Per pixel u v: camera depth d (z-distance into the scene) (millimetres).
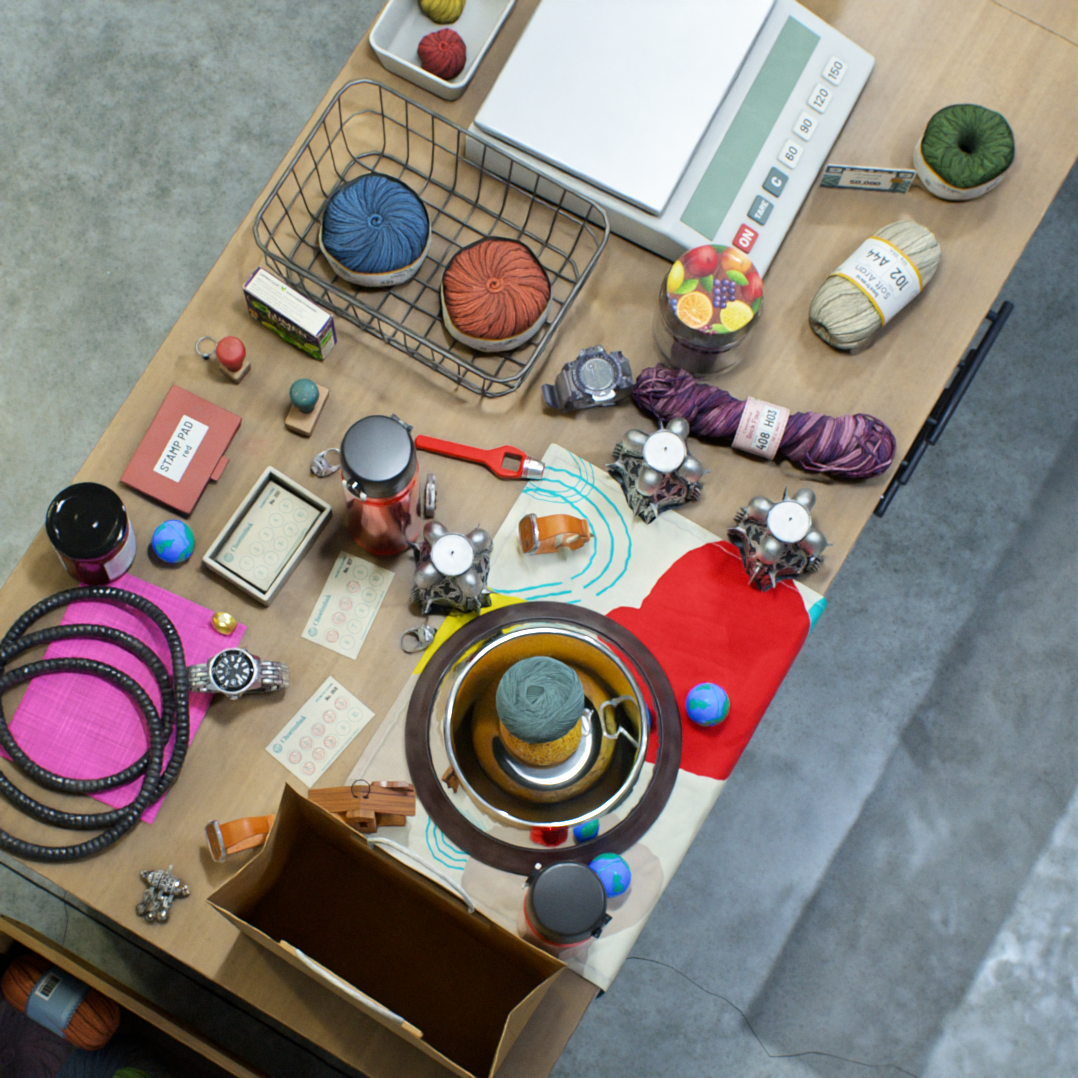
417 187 2166
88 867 2026
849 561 3010
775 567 2037
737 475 2102
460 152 2174
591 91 2092
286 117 3152
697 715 2020
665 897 2914
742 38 2103
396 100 2186
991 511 3024
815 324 2106
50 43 3177
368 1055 1989
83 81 3165
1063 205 3118
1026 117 2179
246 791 2040
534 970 1935
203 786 2041
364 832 2027
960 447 3044
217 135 3146
